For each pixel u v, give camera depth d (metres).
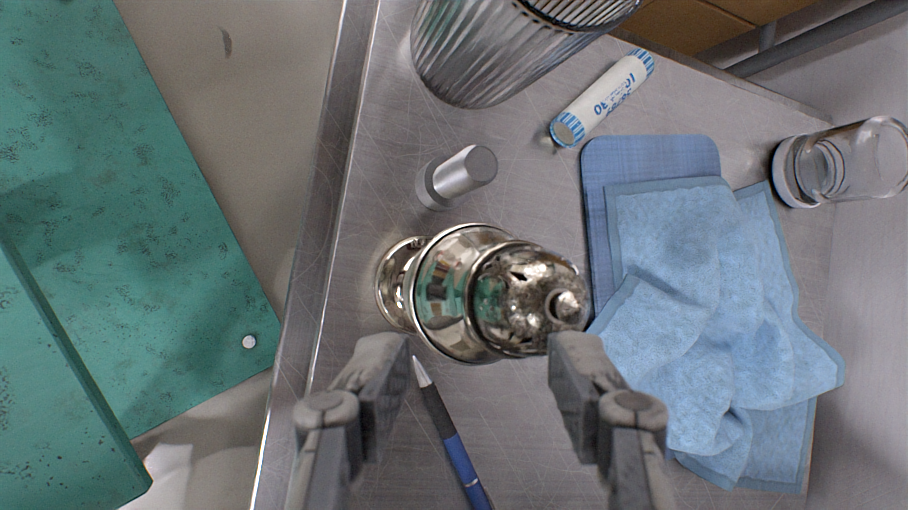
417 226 0.275
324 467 0.069
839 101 0.504
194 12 0.695
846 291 0.466
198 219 0.680
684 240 0.312
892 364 0.420
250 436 0.709
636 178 0.323
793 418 0.373
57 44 0.626
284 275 0.730
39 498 0.213
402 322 0.260
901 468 0.401
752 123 0.369
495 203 0.292
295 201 0.738
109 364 0.639
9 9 0.609
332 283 0.258
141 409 0.651
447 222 0.281
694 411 0.306
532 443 0.297
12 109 0.608
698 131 0.350
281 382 0.297
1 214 0.602
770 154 0.375
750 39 0.627
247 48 0.719
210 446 0.690
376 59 0.269
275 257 0.726
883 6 0.429
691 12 0.535
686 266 0.308
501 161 0.294
